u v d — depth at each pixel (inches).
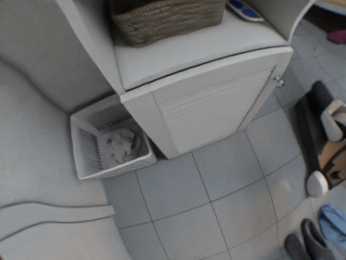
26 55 14.05
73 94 28.40
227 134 33.27
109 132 41.99
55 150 24.28
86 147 33.41
